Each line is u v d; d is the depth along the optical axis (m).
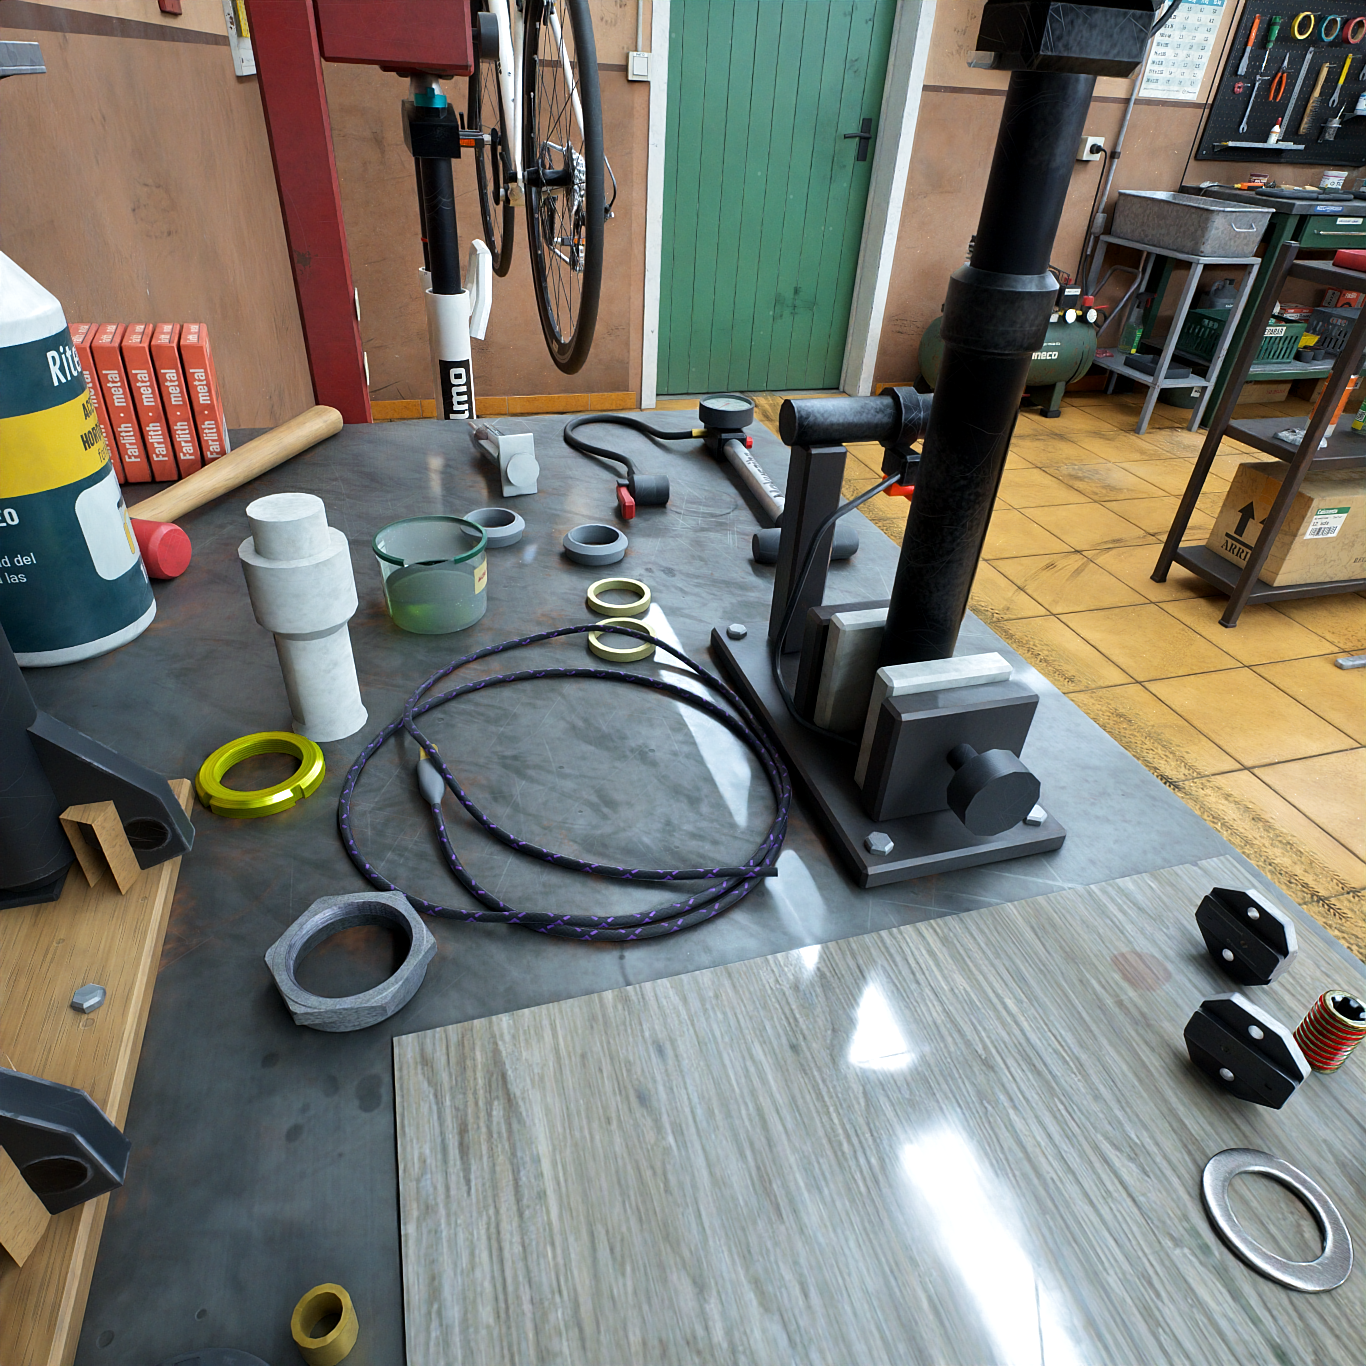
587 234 1.384
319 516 0.381
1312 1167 0.279
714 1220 0.257
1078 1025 0.318
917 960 0.338
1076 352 3.783
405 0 0.737
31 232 0.788
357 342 0.847
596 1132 0.277
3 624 0.449
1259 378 3.881
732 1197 0.263
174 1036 0.298
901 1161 0.274
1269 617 2.516
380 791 0.404
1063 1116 0.289
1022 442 3.684
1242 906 0.331
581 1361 0.227
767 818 0.402
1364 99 3.902
